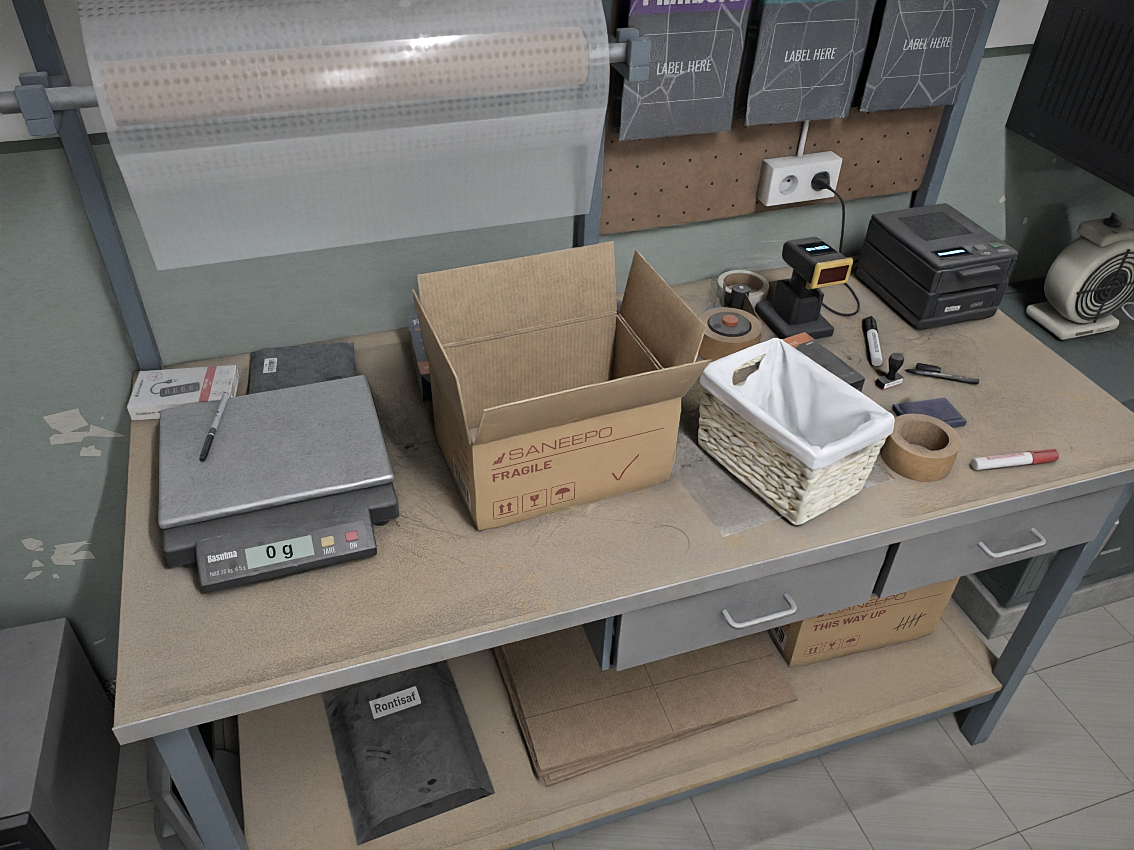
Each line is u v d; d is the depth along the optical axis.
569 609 1.139
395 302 1.590
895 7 1.462
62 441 1.547
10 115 1.222
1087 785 1.893
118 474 1.625
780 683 1.767
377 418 1.329
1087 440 1.421
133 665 1.061
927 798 1.861
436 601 1.143
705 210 1.656
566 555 1.208
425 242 1.536
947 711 1.823
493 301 1.295
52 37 1.149
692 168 1.591
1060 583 1.621
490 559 1.200
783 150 1.630
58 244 1.345
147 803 1.816
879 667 1.846
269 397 1.357
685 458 1.365
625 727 1.685
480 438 1.112
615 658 1.277
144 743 1.916
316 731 1.705
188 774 1.141
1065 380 1.543
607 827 1.797
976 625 2.200
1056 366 1.575
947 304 1.618
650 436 1.247
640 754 1.684
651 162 1.557
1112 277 1.806
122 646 1.081
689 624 1.273
